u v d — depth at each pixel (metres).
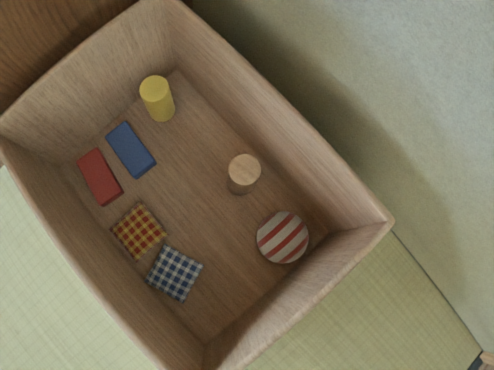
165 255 0.476
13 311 0.478
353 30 0.298
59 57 0.390
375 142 0.405
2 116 0.331
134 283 0.436
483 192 0.289
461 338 0.501
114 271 0.398
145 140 0.533
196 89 0.550
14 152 0.356
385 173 0.434
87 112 0.463
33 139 0.408
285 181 0.522
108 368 0.472
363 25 0.282
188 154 0.532
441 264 0.458
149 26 0.410
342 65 0.352
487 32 0.179
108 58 0.403
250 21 0.433
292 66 0.437
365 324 0.502
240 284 0.501
